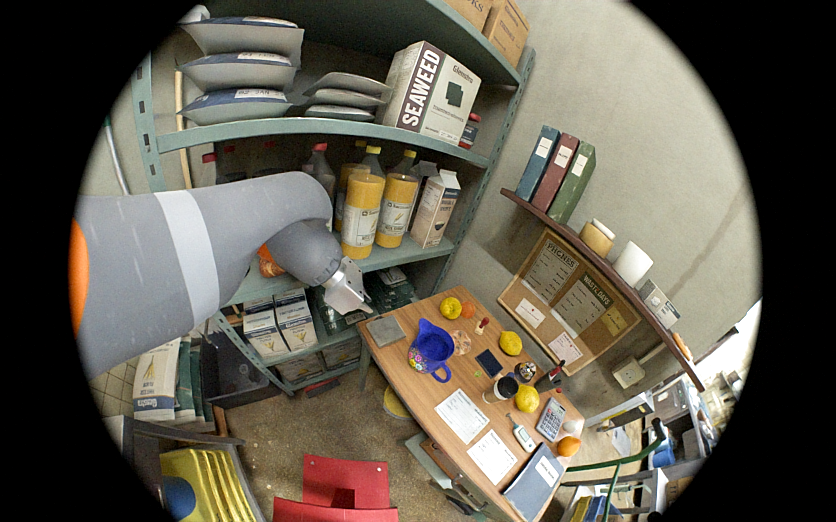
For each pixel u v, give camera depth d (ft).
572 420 1.289
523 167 1.677
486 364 1.758
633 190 0.823
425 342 1.697
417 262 3.549
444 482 1.770
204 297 0.299
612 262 1.150
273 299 1.967
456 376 1.623
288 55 0.495
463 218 2.538
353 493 1.533
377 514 0.688
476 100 1.758
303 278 0.939
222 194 0.355
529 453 1.022
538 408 1.426
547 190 1.162
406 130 1.139
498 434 1.191
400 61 0.841
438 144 1.334
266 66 0.399
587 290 1.381
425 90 0.942
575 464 2.203
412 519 1.426
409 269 3.793
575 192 1.022
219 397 1.535
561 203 1.101
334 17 0.496
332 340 2.432
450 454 1.020
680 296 0.568
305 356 2.378
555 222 1.168
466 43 0.758
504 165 1.849
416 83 0.872
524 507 0.569
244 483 0.884
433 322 2.070
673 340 0.463
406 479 2.111
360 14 0.497
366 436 2.673
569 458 0.915
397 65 0.878
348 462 2.124
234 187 0.402
